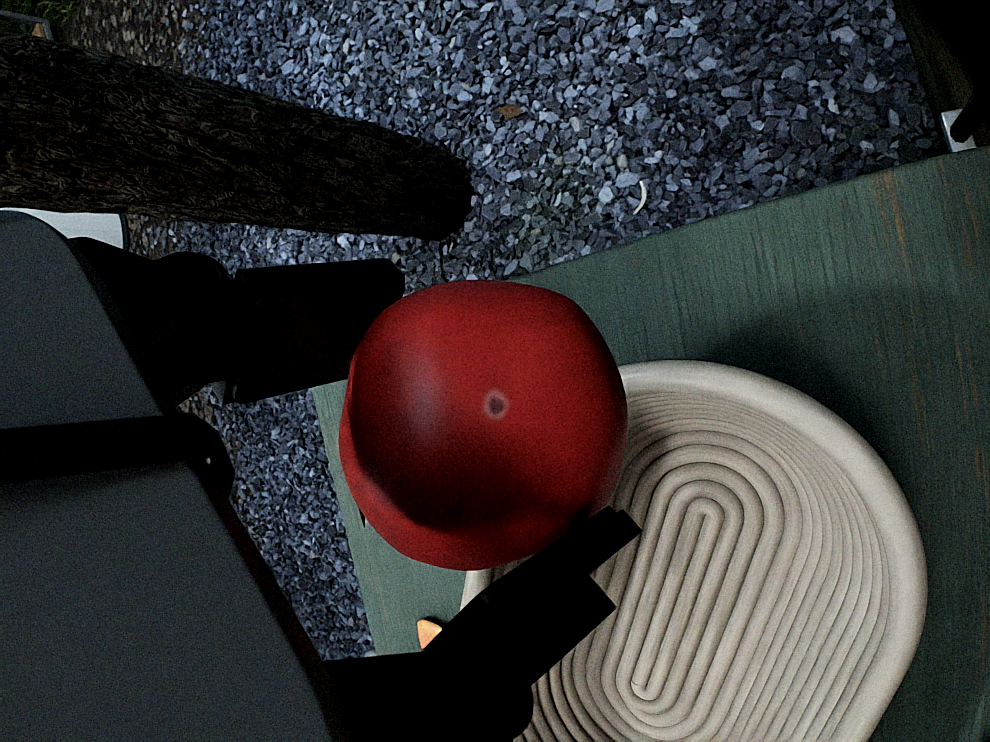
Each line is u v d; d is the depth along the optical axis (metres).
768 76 0.696
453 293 0.107
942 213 0.197
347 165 0.735
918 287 0.208
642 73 0.786
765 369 0.250
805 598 0.232
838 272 0.225
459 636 0.080
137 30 1.453
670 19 0.755
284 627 0.052
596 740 0.320
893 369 0.219
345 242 1.169
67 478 0.052
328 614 1.447
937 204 0.197
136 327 0.089
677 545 0.280
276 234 1.318
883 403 0.224
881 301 0.217
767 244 0.239
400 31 1.000
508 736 0.067
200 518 0.055
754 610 0.264
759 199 0.741
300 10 1.126
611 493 0.109
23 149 0.434
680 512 0.276
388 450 0.099
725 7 0.705
